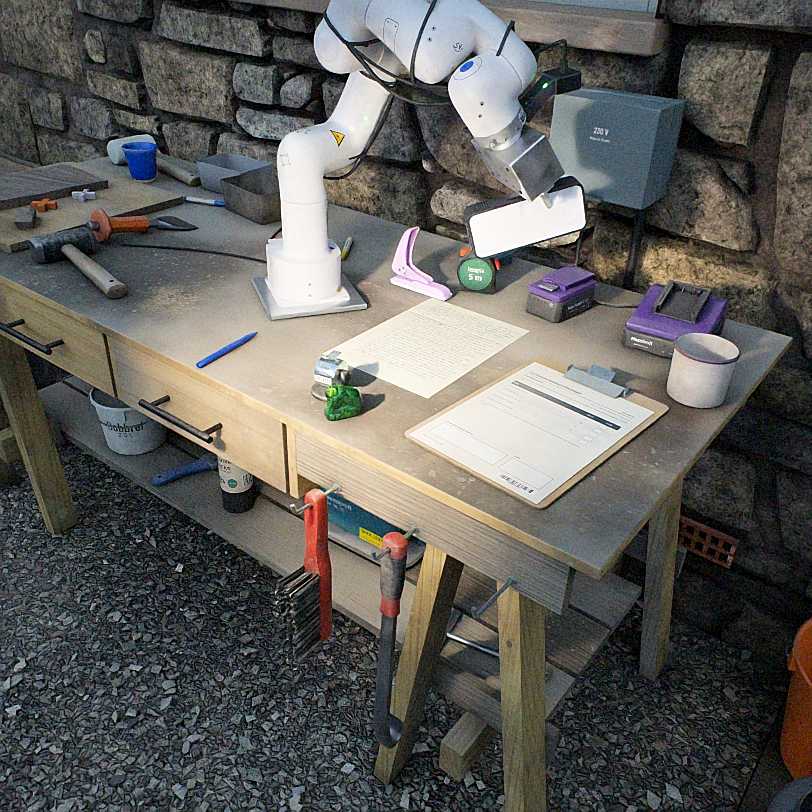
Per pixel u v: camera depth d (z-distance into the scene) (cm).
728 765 156.7
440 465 102.0
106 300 140.5
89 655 173.5
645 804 149.0
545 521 93.2
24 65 265.8
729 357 117.4
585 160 144.5
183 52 217.2
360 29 114.1
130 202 181.2
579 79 111.8
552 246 170.4
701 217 147.6
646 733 162.0
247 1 189.6
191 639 178.2
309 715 162.4
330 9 113.7
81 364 144.5
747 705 169.0
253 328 133.4
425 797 147.7
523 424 110.1
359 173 194.8
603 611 154.4
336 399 108.4
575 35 145.2
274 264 138.7
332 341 130.4
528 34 150.5
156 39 223.5
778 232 142.1
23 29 256.8
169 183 200.7
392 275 155.3
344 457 108.5
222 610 185.8
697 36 140.3
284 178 131.1
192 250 162.0
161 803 145.6
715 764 156.8
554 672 141.4
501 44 105.7
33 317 148.6
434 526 102.7
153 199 183.7
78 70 249.9
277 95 202.9
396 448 104.9
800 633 151.7
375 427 109.0
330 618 119.8
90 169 201.9
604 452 105.2
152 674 169.9
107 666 171.2
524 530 91.7
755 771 155.8
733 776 154.7
